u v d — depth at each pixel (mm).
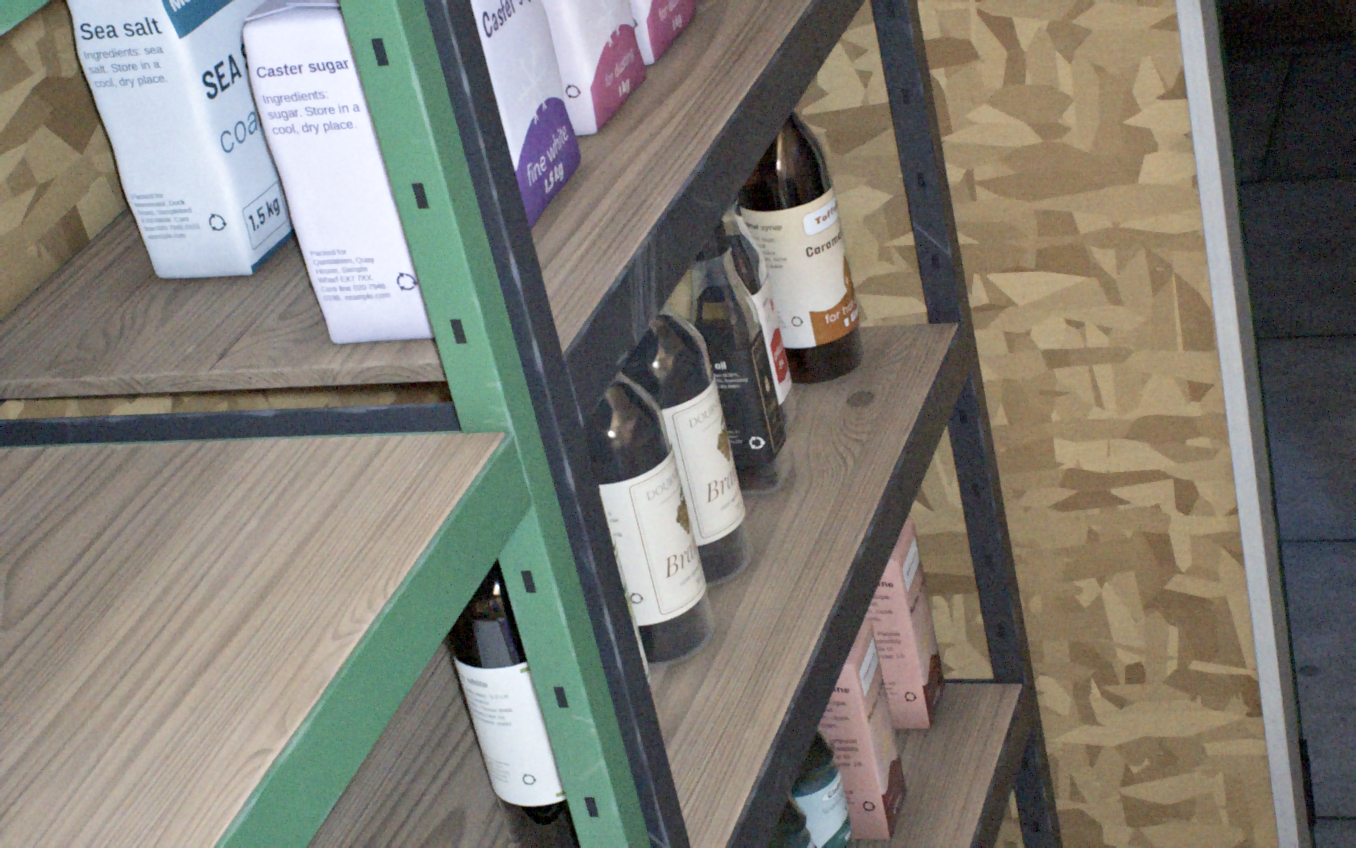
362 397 2038
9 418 1598
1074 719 2491
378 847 1651
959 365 2132
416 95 1206
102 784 1076
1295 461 3608
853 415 2041
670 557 1732
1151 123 2145
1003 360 2307
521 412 1302
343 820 1686
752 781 1629
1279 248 4216
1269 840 2495
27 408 1616
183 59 1482
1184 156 2151
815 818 2060
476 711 1560
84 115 1685
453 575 1222
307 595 1184
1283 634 2425
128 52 1490
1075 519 2371
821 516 1910
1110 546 2375
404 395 2106
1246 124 4697
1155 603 2393
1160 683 2438
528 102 1512
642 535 1716
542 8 1543
